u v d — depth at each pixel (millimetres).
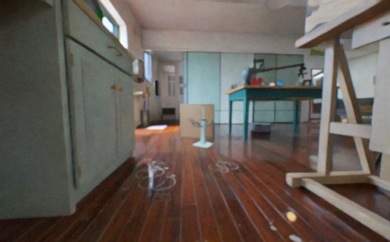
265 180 793
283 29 3670
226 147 1498
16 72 483
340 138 1939
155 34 3654
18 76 484
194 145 1589
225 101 3988
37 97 493
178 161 1094
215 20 3289
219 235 446
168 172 901
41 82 491
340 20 546
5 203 513
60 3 496
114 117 836
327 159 715
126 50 1013
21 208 519
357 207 497
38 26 477
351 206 502
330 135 706
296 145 1568
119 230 467
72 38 537
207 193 672
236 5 2656
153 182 777
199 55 3869
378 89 505
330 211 550
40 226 484
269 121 4160
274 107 4137
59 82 495
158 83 5532
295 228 471
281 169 939
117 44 880
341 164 1020
